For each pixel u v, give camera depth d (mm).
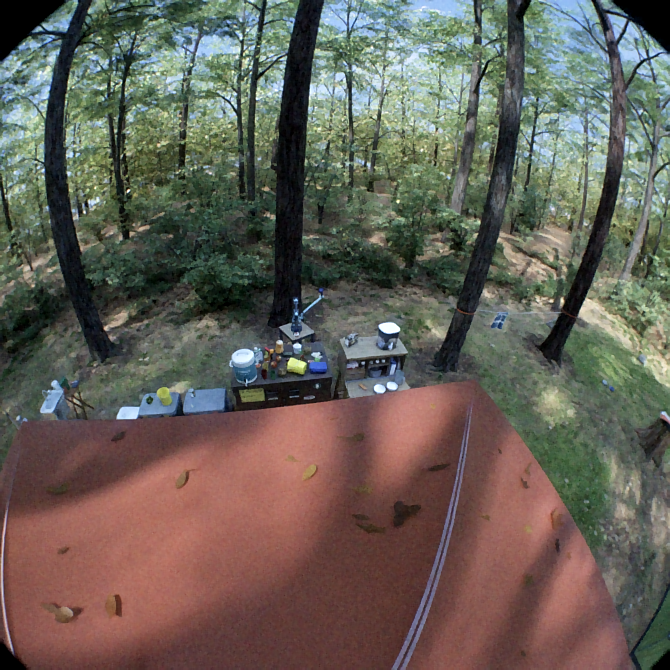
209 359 4797
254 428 1209
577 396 4492
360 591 424
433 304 7148
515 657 281
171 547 510
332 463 1003
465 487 747
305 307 6517
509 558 613
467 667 251
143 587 353
